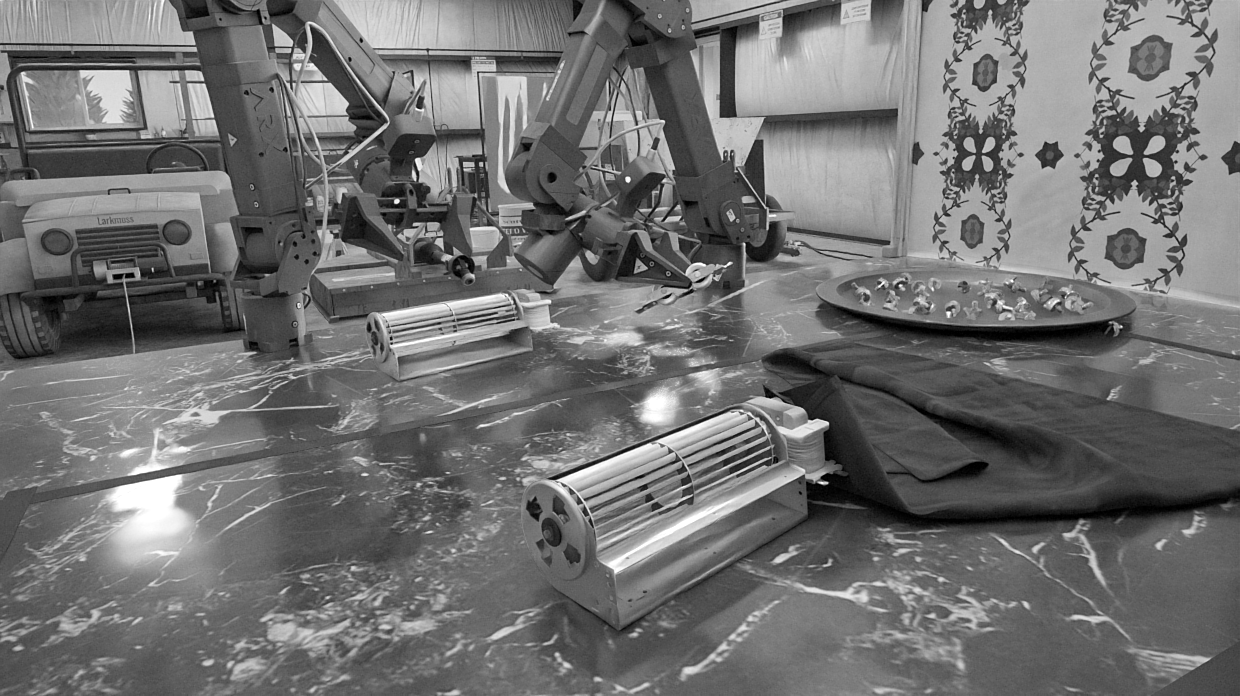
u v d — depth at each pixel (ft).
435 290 16.373
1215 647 1.032
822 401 1.466
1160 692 0.954
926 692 0.972
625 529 1.312
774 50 26.636
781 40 26.227
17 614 1.190
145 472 1.707
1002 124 3.674
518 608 1.175
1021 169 3.616
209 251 14.008
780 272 3.886
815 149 25.546
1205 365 2.223
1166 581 1.186
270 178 2.593
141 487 1.633
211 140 17.904
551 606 1.178
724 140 19.498
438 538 1.390
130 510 1.529
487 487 1.588
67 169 16.581
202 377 2.408
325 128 34.633
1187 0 2.925
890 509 1.444
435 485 1.604
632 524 1.200
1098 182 3.299
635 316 3.041
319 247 2.781
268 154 2.577
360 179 3.004
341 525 1.447
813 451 1.437
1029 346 2.469
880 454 1.670
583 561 1.135
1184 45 2.958
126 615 1.182
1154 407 1.910
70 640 1.124
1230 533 1.317
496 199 29.813
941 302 3.097
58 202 13.331
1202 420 1.817
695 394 2.114
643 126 2.928
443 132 36.354
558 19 38.410
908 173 4.155
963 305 3.031
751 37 27.616
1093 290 3.003
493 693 0.995
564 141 2.944
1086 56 3.274
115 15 30.118
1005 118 3.654
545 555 1.259
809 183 26.030
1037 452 1.599
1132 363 2.263
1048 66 3.435
